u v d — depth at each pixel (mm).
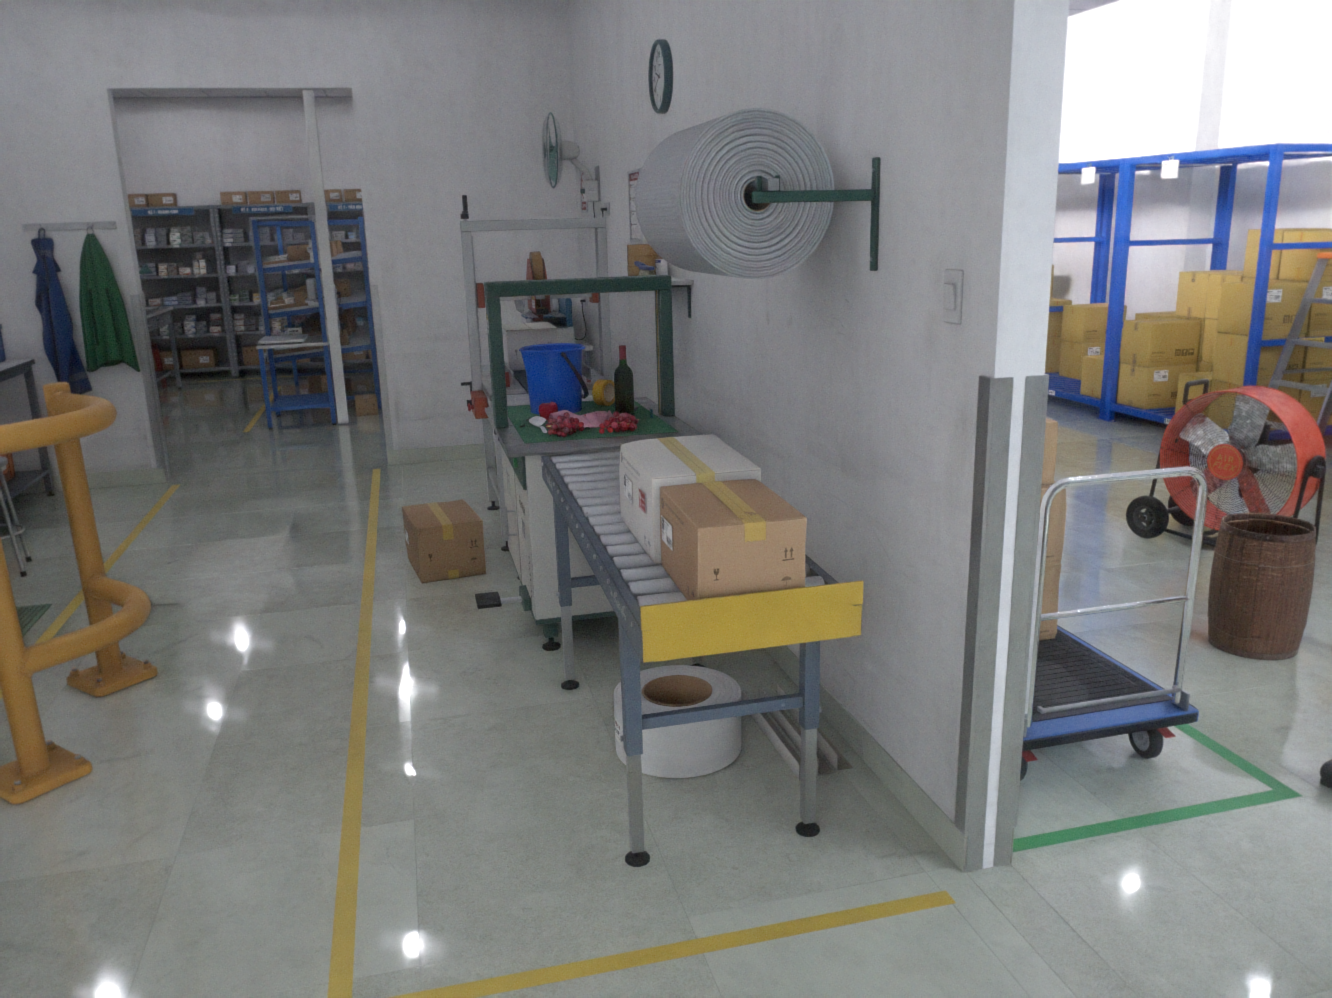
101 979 2216
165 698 3571
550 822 2769
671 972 2200
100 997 2163
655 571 2497
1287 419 4473
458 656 3861
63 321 6206
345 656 3888
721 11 3693
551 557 3769
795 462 3385
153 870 2598
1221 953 2205
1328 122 7090
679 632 2191
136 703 3537
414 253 6754
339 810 2851
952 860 2551
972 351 2266
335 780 3008
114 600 3491
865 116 2664
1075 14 9573
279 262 8834
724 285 3952
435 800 2890
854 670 3064
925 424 2504
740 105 3588
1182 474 2674
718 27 3742
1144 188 8910
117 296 6272
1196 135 8000
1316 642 3773
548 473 3452
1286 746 3049
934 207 2367
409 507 4950
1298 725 3171
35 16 5914
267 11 6199
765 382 3599
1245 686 3441
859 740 3054
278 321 11670
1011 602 2342
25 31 5920
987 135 2131
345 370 10922
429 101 6547
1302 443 4456
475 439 7158
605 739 3209
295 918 2403
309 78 6346
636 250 4633
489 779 2993
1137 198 9006
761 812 2789
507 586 4601
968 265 2249
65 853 2678
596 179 6143
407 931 2350
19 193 6116
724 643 2226
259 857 2643
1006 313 2159
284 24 6239
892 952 2241
